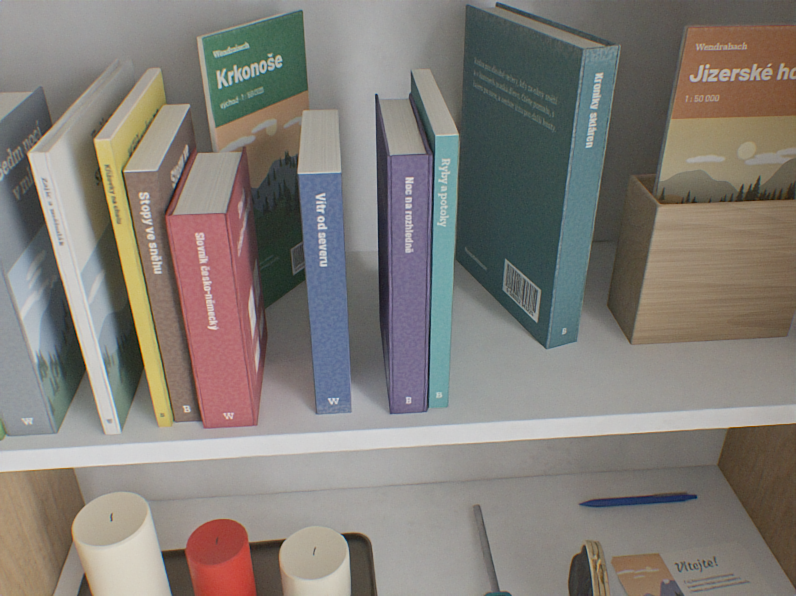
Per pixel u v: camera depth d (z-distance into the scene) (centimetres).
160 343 47.6
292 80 58.3
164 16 59.9
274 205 60.6
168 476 85.6
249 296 49.8
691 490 88.4
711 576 77.8
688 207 52.8
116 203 42.0
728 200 55.9
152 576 69.9
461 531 83.3
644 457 90.5
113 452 49.6
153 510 86.0
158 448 49.7
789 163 54.8
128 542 65.9
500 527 83.7
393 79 64.1
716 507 86.2
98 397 48.4
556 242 53.6
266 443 50.3
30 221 47.4
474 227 65.5
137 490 86.3
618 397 53.3
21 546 69.9
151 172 41.6
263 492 88.2
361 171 68.2
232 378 48.5
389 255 45.2
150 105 48.9
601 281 67.3
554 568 79.0
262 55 54.6
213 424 50.3
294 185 62.2
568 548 81.2
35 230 48.1
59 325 51.3
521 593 76.4
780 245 55.1
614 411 52.0
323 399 51.1
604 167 70.1
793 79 51.4
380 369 56.2
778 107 52.4
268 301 63.4
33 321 47.1
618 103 66.9
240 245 46.6
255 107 55.4
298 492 88.3
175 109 50.7
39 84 61.8
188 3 59.5
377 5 60.8
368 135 66.5
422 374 50.1
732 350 58.2
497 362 56.9
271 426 50.8
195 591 72.0
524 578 78.0
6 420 49.2
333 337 48.5
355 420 51.3
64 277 43.7
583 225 53.4
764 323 58.7
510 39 53.8
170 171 44.8
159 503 86.9
